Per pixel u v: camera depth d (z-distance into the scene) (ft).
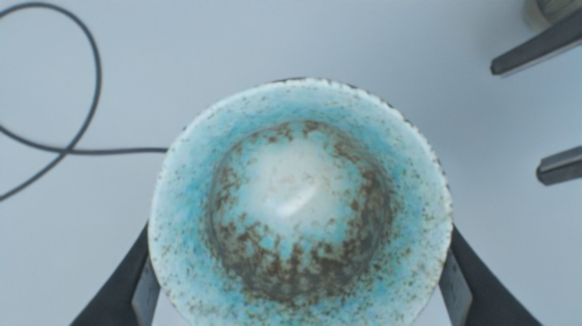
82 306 1.406
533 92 1.422
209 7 1.441
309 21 1.437
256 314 0.440
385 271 0.443
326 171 0.557
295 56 1.433
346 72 1.429
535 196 1.409
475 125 1.419
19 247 1.415
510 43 1.429
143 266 0.399
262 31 1.437
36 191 1.422
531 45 0.345
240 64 1.433
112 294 0.365
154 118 1.428
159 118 1.428
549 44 0.340
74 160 1.425
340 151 0.524
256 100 0.385
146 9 1.442
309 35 1.435
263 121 0.416
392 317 0.418
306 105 0.401
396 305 0.421
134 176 1.421
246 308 0.440
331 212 0.559
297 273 0.522
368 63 1.430
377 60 1.430
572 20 0.330
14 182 1.423
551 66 1.425
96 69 1.420
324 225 0.559
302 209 0.568
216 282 0.437
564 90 1.421
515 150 1.415
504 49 1.428
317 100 0.393
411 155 0.400
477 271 0.384
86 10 1.444
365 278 0.456
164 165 0.384
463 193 1.411
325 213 0.562
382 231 0.467
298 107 0.404
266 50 1.434
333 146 0.526
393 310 0.421
